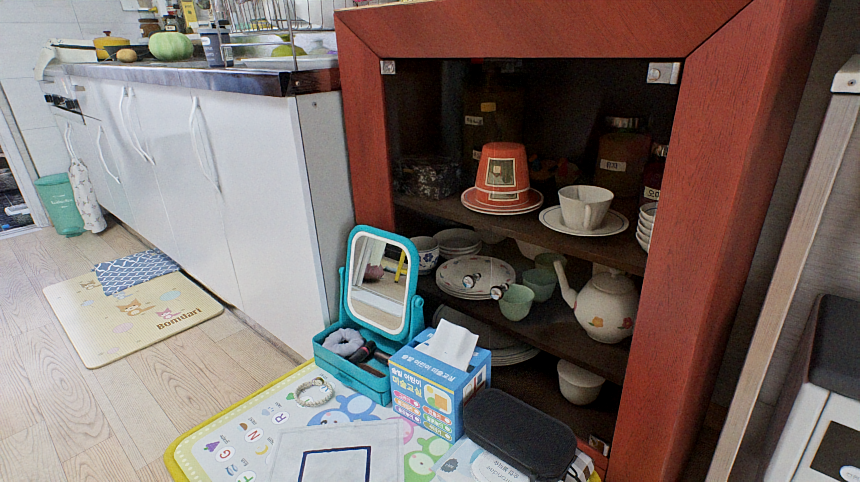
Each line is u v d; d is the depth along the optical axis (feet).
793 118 2.368
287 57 3.438
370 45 2.542
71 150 7.097
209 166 3.722
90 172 7.243
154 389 4.190
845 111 1.443
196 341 4.854
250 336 4.907
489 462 2.181
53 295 5.796
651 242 1.850
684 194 1.672
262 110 2.818
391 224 3.003
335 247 3.128
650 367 2.000
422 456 2.374
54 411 3.973
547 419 2.193
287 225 3.111
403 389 2.526
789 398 2.242
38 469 3.425
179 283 5.954
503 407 2.270
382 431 2.529
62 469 3.418
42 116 7.684
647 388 2.042
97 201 7.658
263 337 4.883
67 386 4.265
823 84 2.514
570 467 2.090
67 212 7.652
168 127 4.079
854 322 2.161
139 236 7.370
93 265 6.656
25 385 4.296
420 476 2.265
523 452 2.047
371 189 2.948
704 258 1.656
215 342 4.827
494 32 1.974
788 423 2.040
